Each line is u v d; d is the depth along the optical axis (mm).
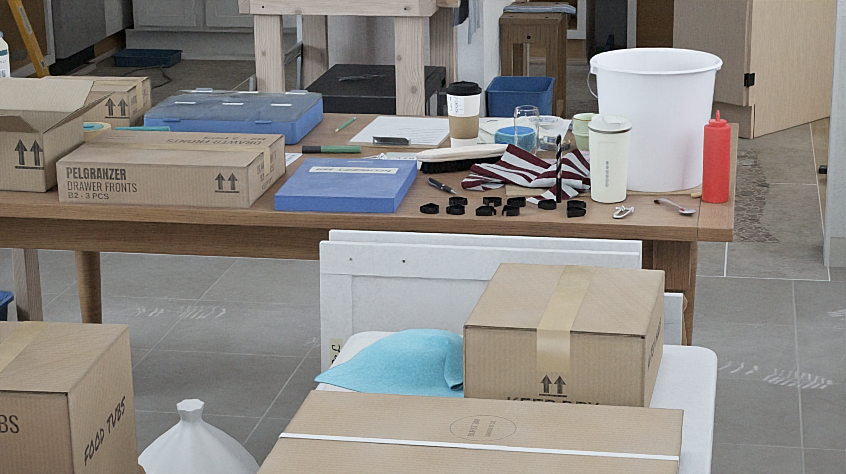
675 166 3700
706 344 5045
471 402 2480
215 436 3439
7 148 3800
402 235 3184
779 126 7605
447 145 4174
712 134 3601
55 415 2752
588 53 9461
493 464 2273
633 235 3501
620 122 3594
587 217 3552
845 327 5166
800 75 7641
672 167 3699
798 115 7691
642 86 3640
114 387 2972
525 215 3573
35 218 3850
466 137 4024
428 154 3906
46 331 3016
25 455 2778
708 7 7418
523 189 3758
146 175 3680
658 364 2758
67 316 5375
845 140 5617
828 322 5211
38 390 2750
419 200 3698
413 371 2724
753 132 7482
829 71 7794
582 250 3071
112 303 5489
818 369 4838
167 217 3672
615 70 3649
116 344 2979
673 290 3612
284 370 4896
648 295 2678
